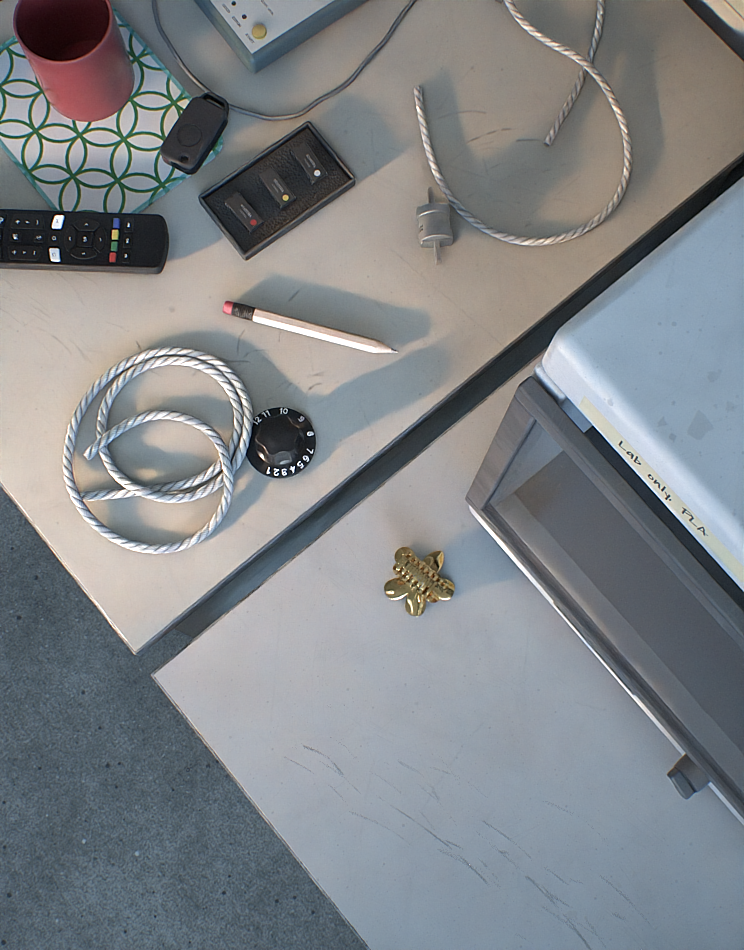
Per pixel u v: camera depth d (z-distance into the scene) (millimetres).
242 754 943
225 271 1026
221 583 972
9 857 1643
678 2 1080
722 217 545
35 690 1690
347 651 959
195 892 1634
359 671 956
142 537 978
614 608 870
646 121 1055
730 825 931
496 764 941
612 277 1167
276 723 947
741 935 914
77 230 1009
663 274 539
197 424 990
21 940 1621
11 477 989
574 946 913
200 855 1644
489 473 758
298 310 1019
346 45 1071
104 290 1023
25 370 1008
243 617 965
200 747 1674
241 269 1027
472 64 1067
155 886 1635
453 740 945
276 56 1054
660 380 529
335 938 1621
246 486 987
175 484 979
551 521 882
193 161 1027
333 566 973
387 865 925
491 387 1200
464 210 1030
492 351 1011
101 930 1623
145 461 992
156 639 971
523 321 1017
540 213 1037
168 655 1700
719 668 860
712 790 937
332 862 926
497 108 1058
